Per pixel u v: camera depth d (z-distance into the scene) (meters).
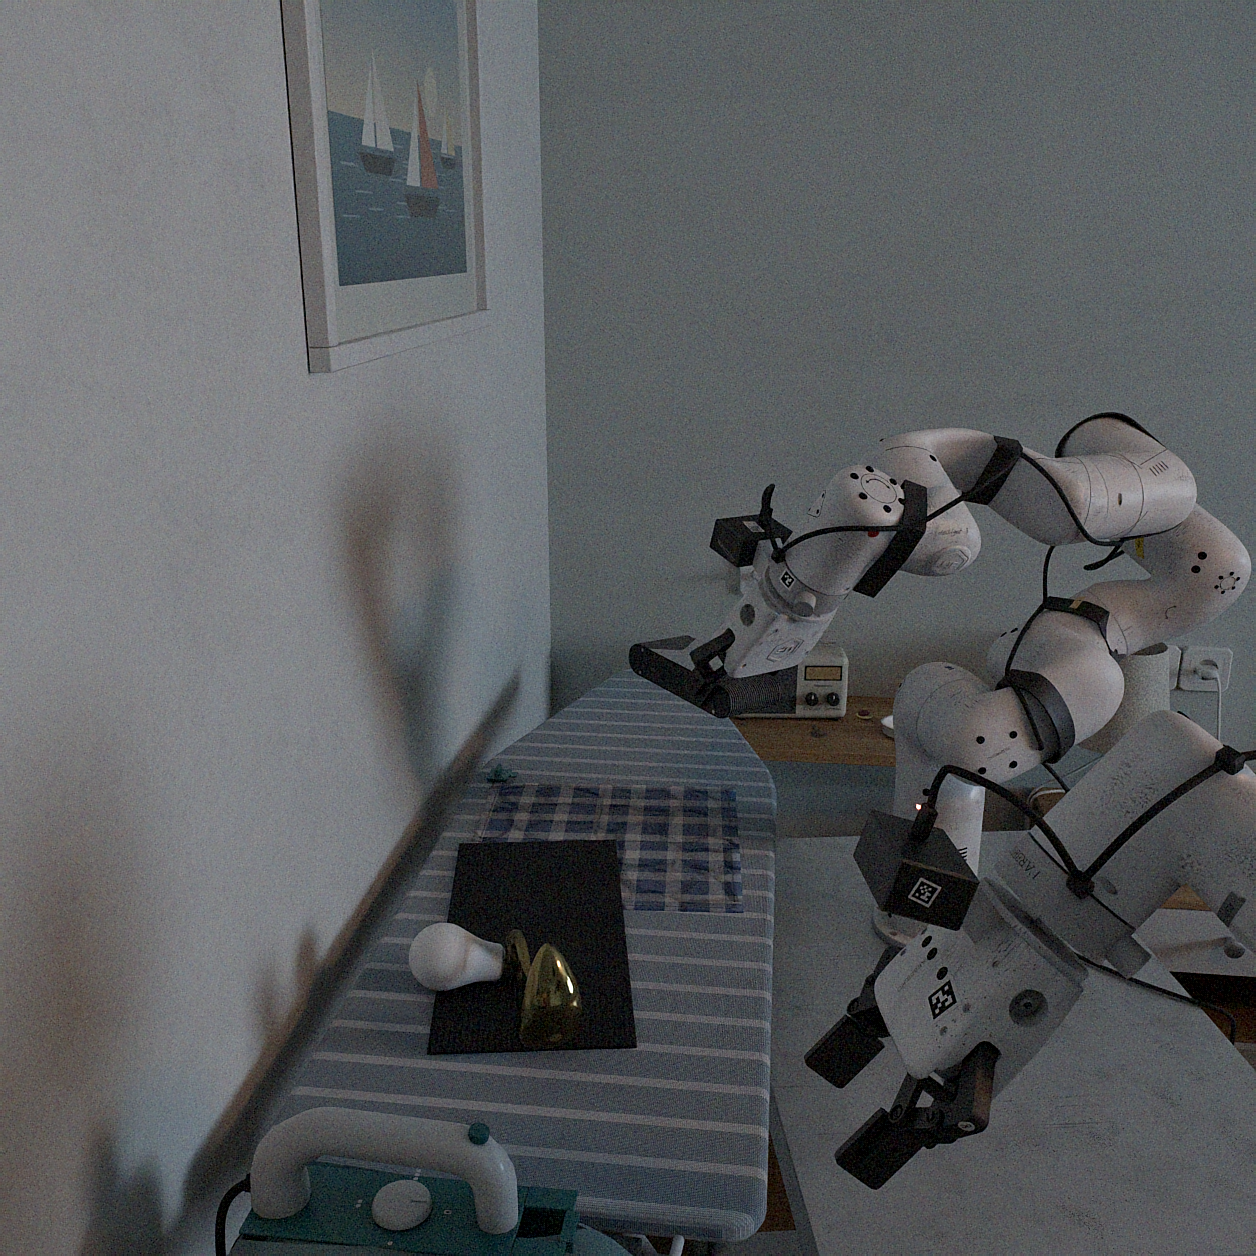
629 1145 0.930
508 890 1.288
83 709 0.760
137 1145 0.846
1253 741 2.214
